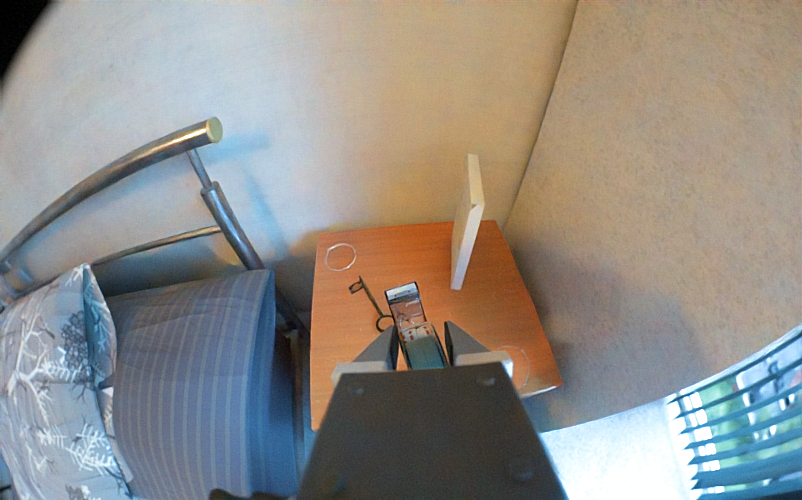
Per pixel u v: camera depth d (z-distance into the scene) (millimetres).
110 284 520
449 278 537
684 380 225
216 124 266
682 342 232
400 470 62
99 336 247
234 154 399
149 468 212
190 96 273
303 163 465
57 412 116
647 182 256
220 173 420
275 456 465
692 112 164
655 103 206
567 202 427
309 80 335
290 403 614
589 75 291
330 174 502
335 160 479
